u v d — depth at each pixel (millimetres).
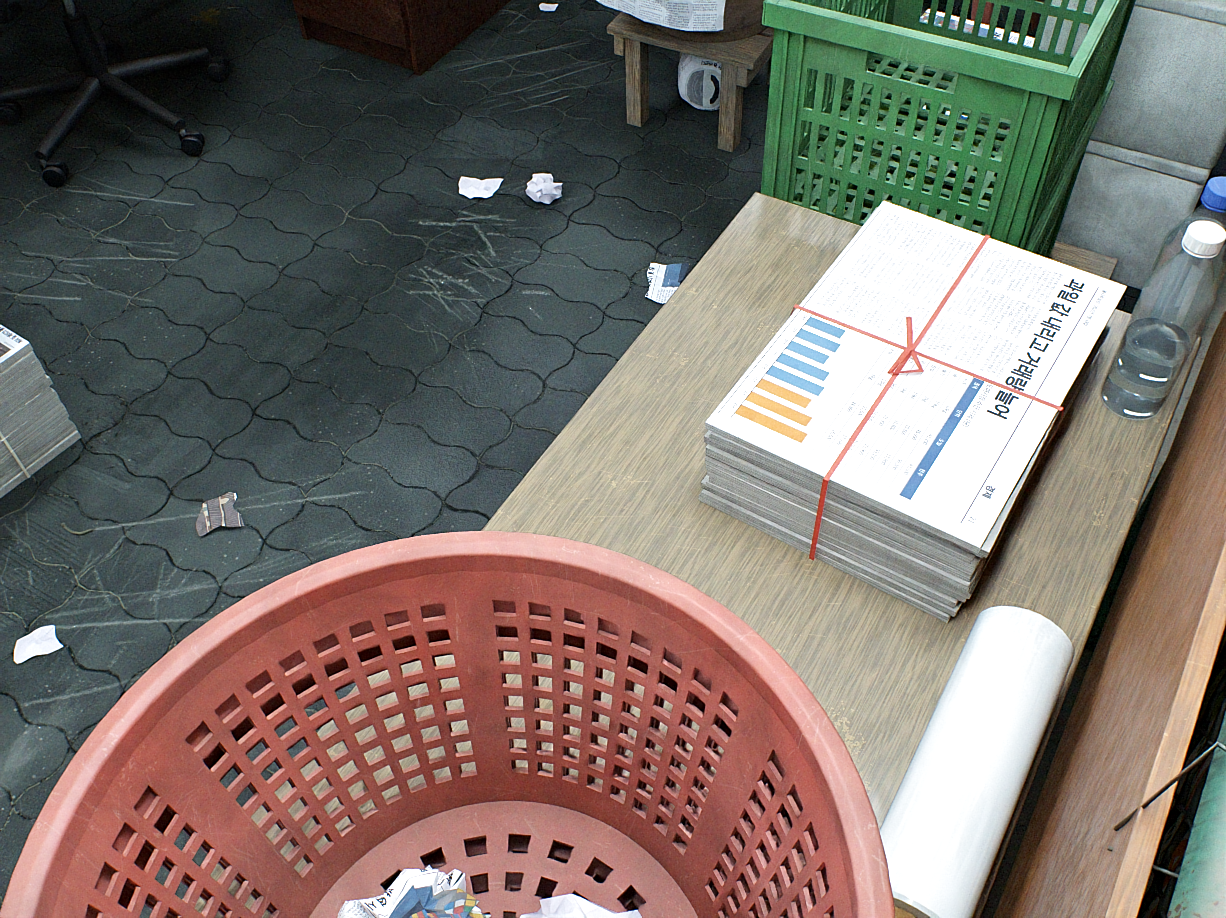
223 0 3252
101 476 2154
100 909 655
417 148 2777
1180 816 1008
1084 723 934
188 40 3123
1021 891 859
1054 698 948
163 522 2080
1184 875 462
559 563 731
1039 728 927
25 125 2891
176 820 715
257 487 2125
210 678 709
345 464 2154
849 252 1214
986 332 1132
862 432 1056
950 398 1079
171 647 1914
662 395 1256
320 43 3092
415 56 2932
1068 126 1479
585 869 855
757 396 1088
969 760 889
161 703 683
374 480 2127
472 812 886
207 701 714
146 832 692
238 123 2867
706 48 2558
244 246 2565
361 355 2335
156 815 699
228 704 736
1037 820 973
